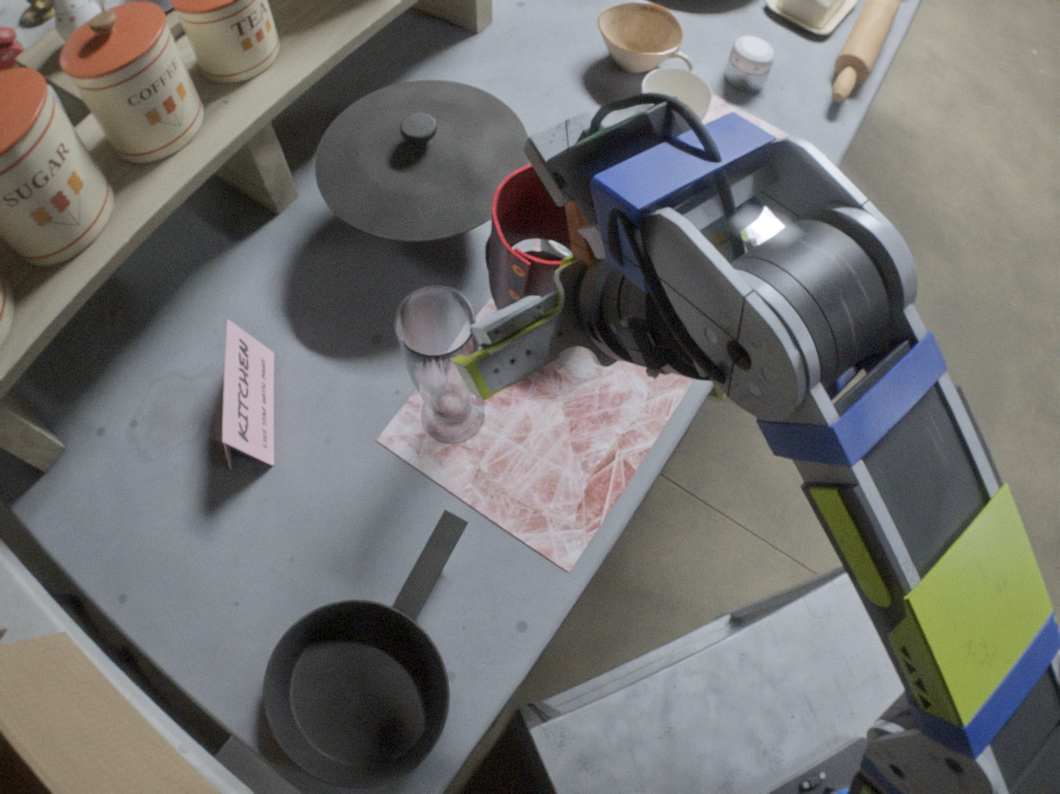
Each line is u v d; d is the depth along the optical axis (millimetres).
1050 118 2002
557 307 383
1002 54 2127
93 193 606
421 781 595
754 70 895
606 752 627
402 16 988
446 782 597
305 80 722
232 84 715
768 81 947
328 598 660
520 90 923
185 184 660
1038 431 1529
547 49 959
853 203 236
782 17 1011
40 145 516
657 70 847
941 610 227
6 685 491
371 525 689
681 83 866
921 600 225
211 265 807
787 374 219
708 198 255
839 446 222
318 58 729
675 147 253
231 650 637
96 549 670
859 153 1863
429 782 594
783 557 1413
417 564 633
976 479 240
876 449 229
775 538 1429
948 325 1643
